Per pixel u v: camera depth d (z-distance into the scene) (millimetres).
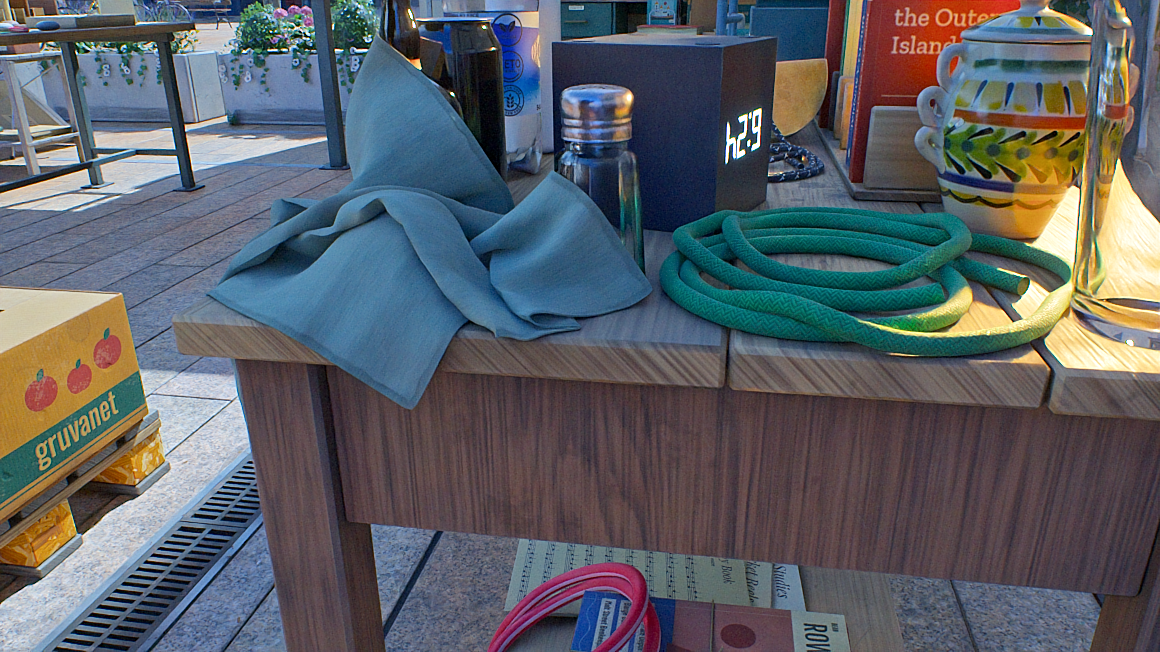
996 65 453
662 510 410
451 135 442
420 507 433
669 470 401
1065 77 444
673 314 378
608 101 367
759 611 924
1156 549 374
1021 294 399
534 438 407
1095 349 340
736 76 480
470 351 362
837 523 397
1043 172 456
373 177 433
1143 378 319
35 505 1363
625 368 353
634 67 480
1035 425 363
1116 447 361
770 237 460
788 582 1089
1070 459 366
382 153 435
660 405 389
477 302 359
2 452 1275
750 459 392
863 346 344
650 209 505
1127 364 326
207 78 6243
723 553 413
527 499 420
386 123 440
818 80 783
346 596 453
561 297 385
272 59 5863
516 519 426
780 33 915
